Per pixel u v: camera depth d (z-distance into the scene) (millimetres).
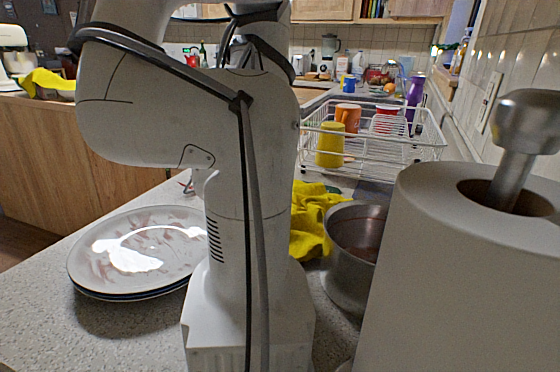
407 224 145
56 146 1629
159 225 500
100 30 183
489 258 116
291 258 347
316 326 353
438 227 128
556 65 363
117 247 446
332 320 361
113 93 204
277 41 369
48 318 354
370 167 808
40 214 1999
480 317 126
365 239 476
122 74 210
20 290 391
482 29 785
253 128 207
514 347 126
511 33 554
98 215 1737
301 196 572
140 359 311
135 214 512
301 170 754
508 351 128
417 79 954
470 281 124
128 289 358
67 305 371
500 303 120
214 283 287
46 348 320
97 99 205
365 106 1869
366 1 2467
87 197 1708
